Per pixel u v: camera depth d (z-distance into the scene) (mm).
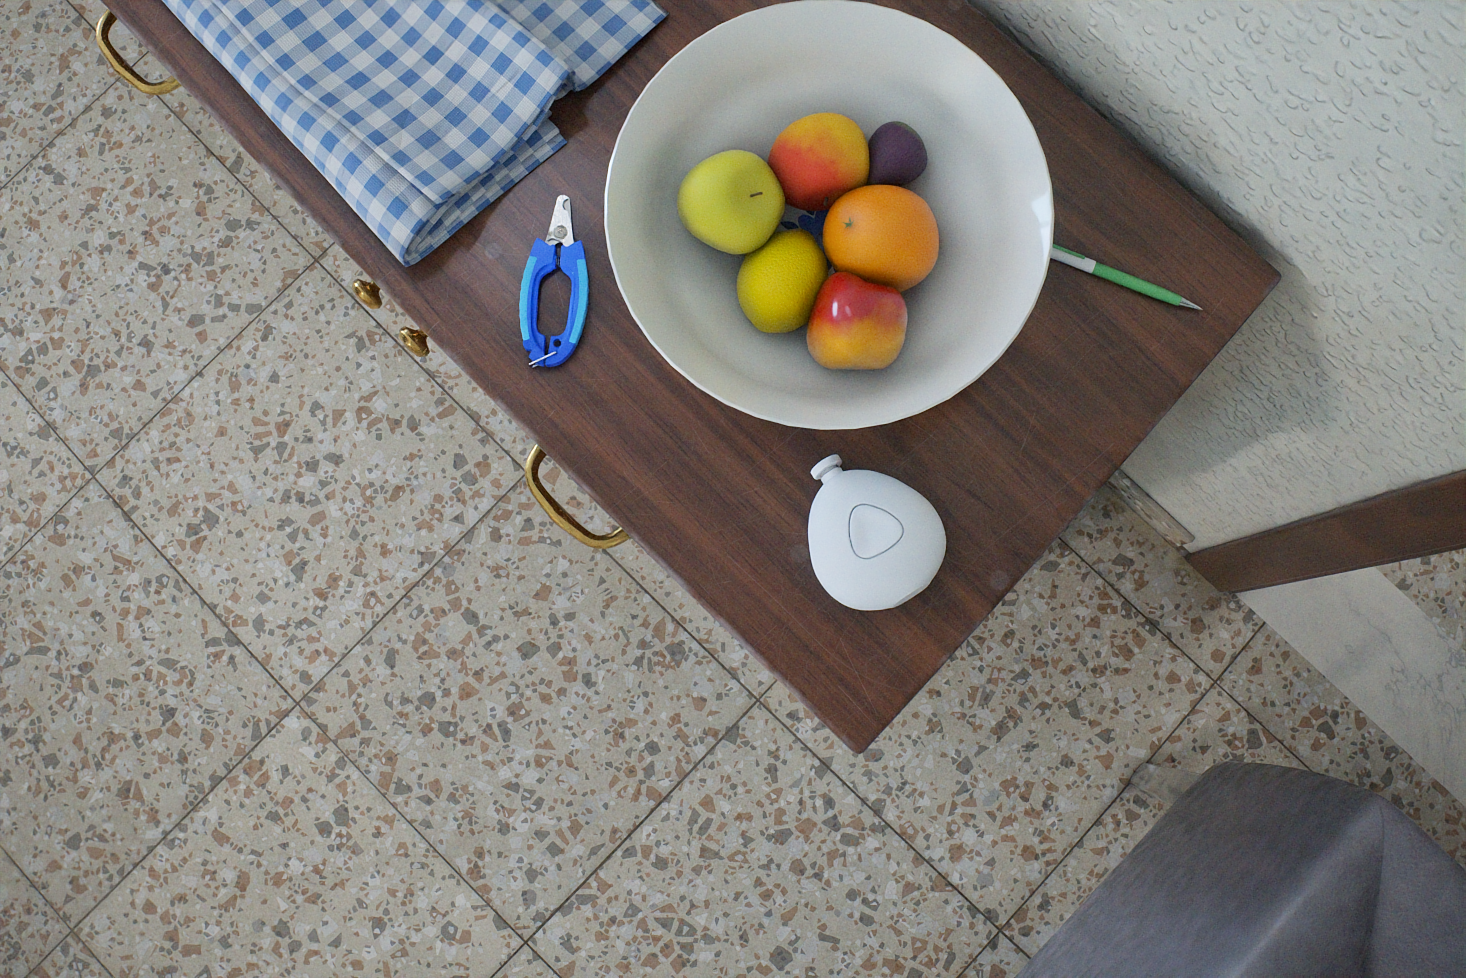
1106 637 1820
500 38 1066
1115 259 1078
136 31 1128
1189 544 1824
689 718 1795
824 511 998
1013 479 1035
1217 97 997
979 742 1787
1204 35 952
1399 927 1074
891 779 1775
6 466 1875
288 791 1769
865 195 1014
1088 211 1087
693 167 1064
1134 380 1054
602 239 1082
